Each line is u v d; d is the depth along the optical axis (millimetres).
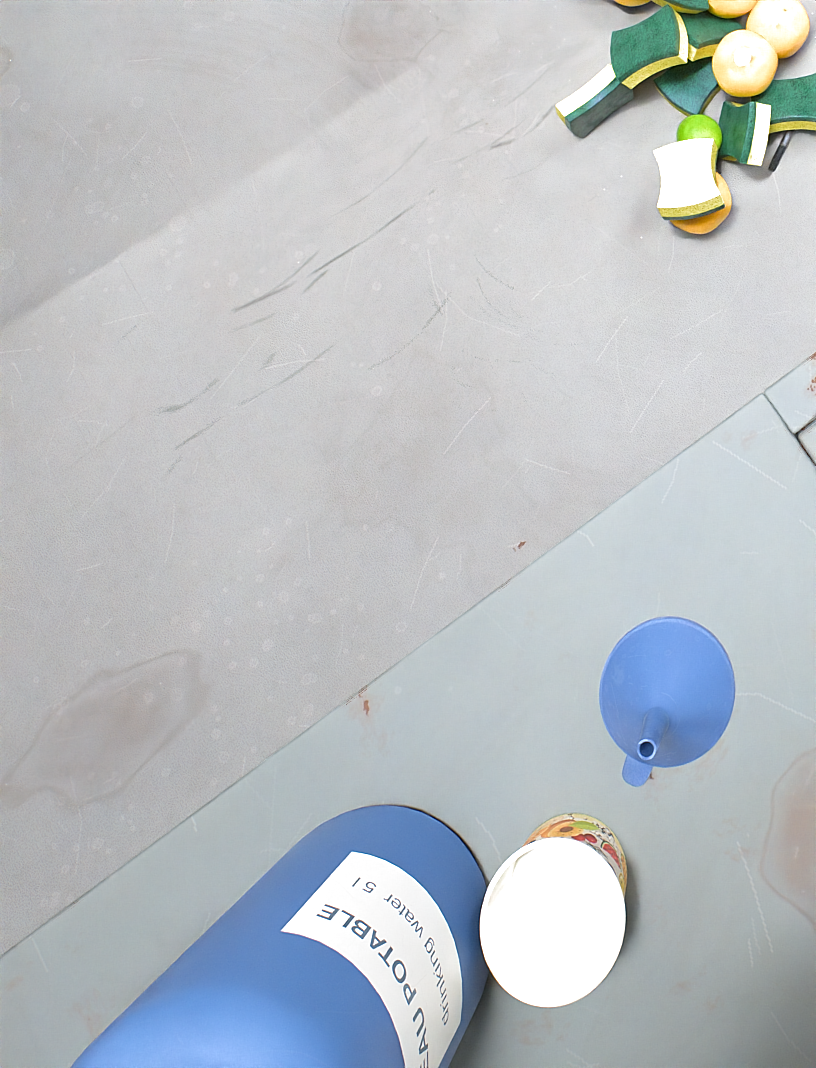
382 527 939
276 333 987
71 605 922
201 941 477
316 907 491
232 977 433
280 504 945
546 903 594
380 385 973
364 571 929
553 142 1038
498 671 634
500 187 1025
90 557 933
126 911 600
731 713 620
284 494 947
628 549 653
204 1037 407
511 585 647
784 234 1011
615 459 954
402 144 1038
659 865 605
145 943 596
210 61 1063
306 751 622
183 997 422
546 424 963
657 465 952
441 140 1039
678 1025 584
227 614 919
